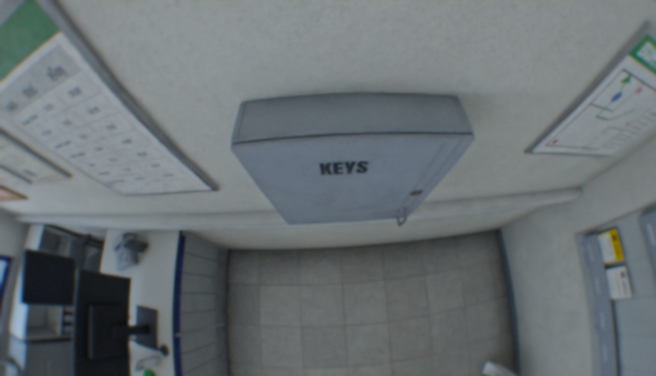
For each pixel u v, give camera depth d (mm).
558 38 208
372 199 517
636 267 485
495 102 359
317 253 1723
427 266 1673
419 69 301
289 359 1364
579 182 816
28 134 225
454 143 320
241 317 1486
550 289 1077
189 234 1153
